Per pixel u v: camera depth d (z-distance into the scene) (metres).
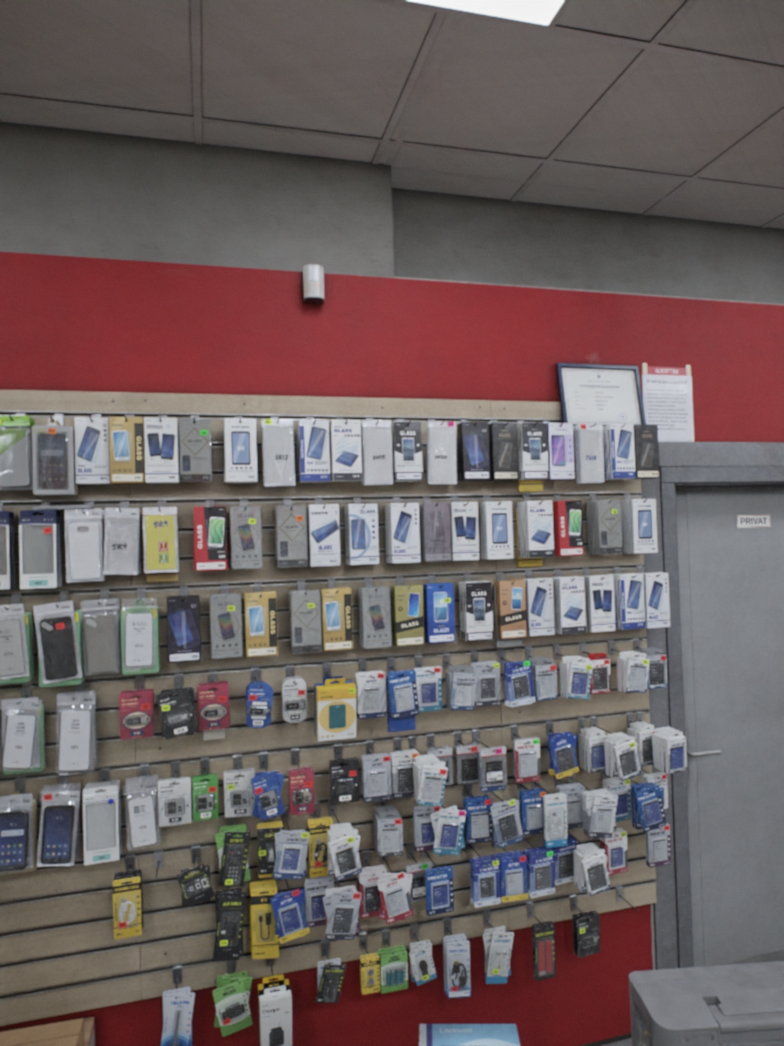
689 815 2.664
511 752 2.356
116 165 2.239
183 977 2.064
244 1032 2.123
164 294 2.131
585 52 1.924
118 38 1.814
